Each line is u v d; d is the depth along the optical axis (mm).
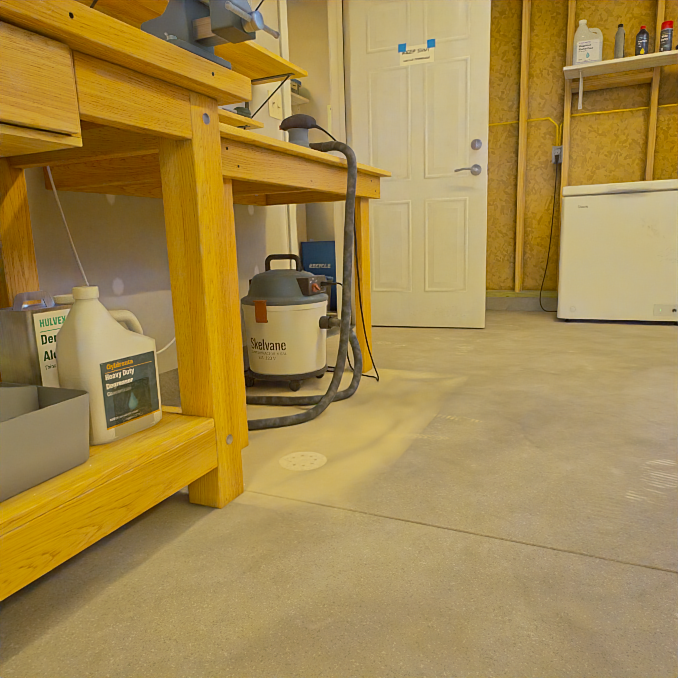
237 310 1492
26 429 828
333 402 1964
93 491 885
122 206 1810
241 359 1520
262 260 2586
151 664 766
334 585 926
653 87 3565
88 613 877
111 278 1782
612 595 879
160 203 1966
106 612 878
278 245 2710
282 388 2174
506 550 1012
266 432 1678
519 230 4053
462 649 774
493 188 4207
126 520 952
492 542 1040
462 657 760
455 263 3351
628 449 1459
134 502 967
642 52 3447
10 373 1109
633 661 744
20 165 1340
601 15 3729
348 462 1430
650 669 730
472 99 3158
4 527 753
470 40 3106
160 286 1985
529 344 2874
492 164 4180
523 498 1208
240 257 2424
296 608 871
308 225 4752
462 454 1460
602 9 3721
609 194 3291
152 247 1940
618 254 3314
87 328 992
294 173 1661
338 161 1844
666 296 3250
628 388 2019
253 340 2115
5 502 807
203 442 1134
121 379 1039
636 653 758
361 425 1710
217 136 1129
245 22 958
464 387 2102
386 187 3412
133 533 1115
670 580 912
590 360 2475
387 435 1619
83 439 930
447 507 1178
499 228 4241
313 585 928
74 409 906
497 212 4226
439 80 3194
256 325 2085
